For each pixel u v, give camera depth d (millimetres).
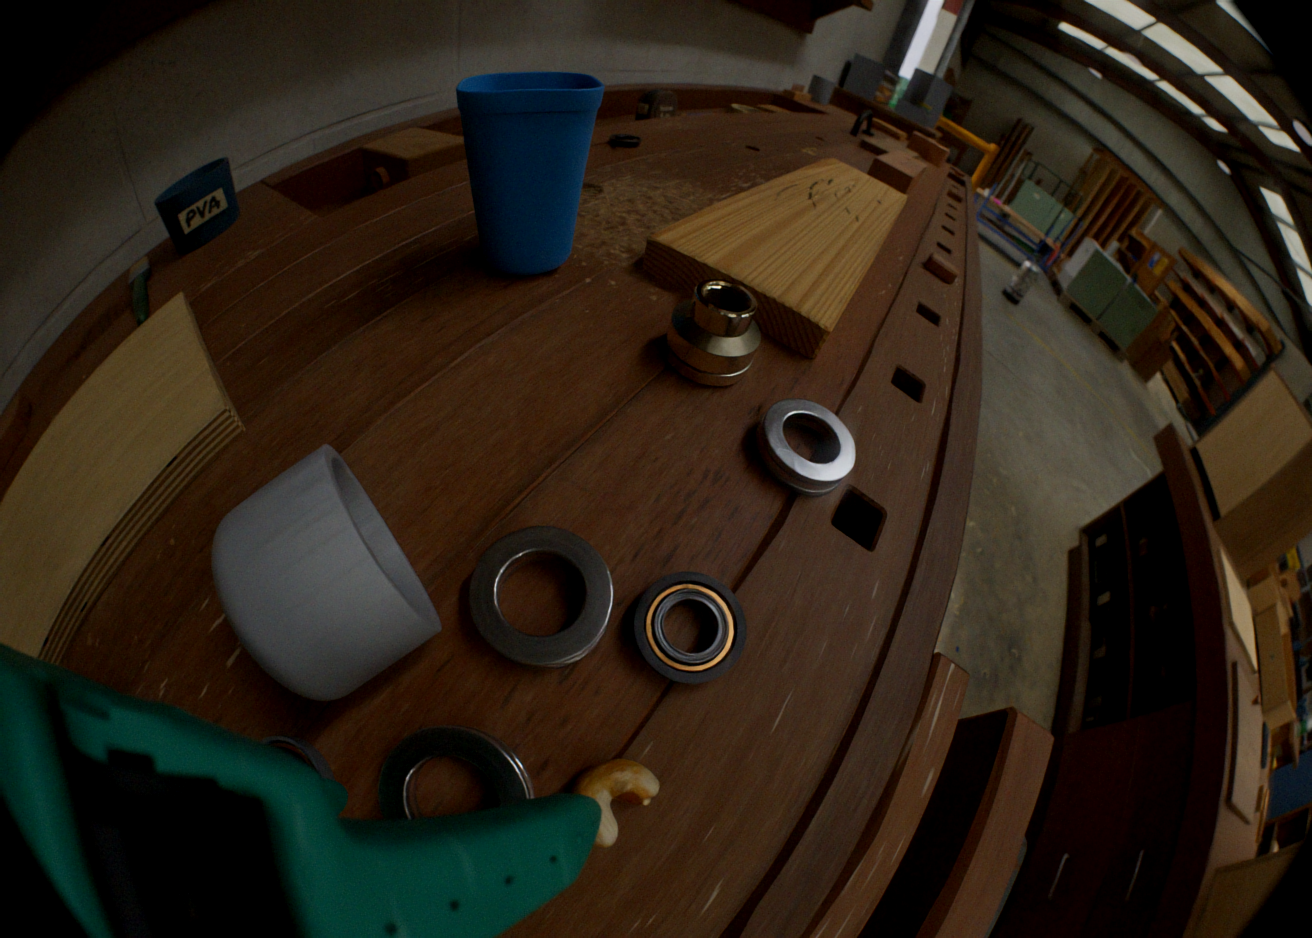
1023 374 2111
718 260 210
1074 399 2192
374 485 134
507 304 196
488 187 157
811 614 140
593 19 472
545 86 159
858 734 119
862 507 176
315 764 79
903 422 203
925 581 155
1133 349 3442
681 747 110
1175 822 277
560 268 219
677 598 127
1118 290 2943
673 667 117
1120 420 2343
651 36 587
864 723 121
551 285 209
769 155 439
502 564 118
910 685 130
